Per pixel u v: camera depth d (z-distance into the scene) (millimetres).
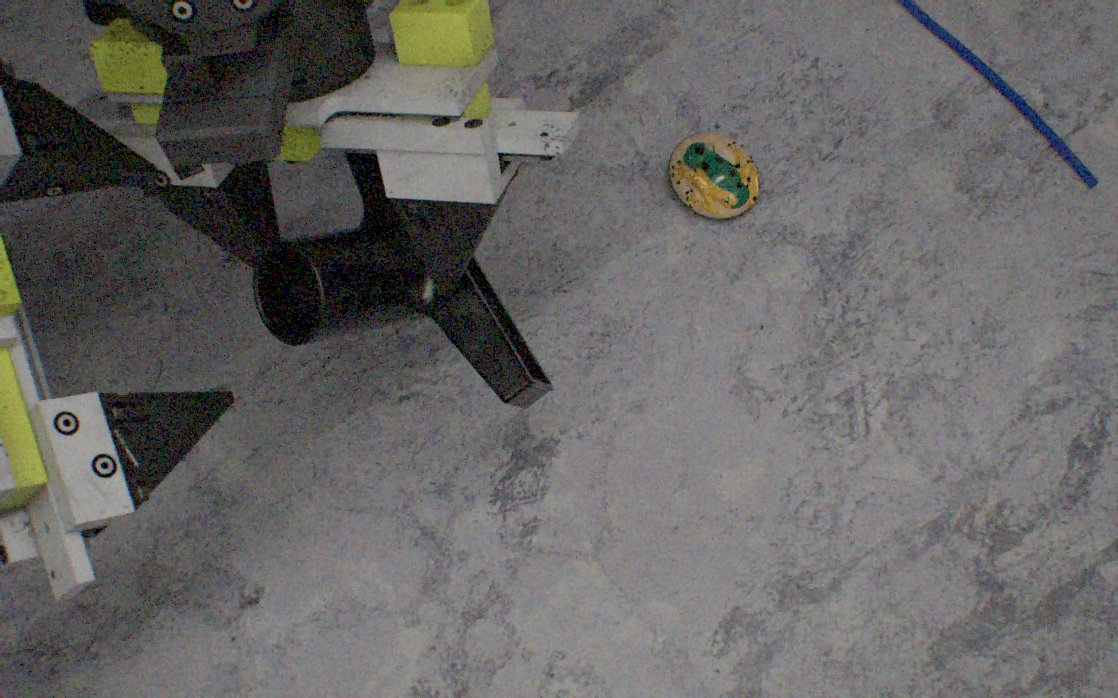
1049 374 762
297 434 774
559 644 735
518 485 760
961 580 734
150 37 479
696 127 813
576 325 783
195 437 561
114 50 581
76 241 813
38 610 754
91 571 516
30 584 758
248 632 745
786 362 771
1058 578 732
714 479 755
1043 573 733
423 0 578
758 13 832
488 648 736
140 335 795
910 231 789
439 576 748
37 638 750
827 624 731
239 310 796
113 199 819
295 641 742
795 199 798
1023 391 760
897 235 789
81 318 799
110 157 587
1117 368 761
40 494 523
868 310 777
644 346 778
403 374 781
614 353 778
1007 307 774
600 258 794
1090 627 724
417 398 776
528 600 742
